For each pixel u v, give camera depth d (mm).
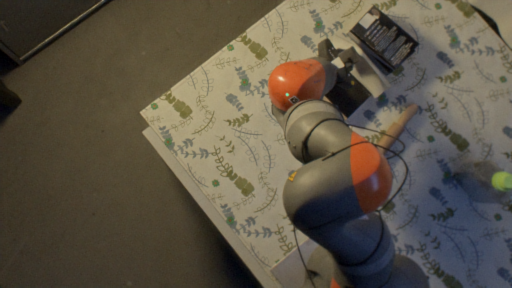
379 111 2194
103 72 3000
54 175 2922
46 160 2933
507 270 2108
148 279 2847
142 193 2909
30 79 2994
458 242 2122
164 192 2909
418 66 2219
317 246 2111
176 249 2868
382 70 2199
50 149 2941
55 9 2695
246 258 2117
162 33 3031
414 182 2154
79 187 2913
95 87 2988
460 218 2135
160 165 2929
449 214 2137
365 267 1554
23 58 2932
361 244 1528
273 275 2105
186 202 2902
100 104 2975
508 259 2113
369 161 1453
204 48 3019
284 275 2096
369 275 1571
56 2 2634
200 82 2210
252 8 3051
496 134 2181
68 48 3019
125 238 2876
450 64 2221
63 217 2891
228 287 2841
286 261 2103
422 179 2156
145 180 2918
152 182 2917
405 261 1719
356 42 2213
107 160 2933
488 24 2453
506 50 2229
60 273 2851
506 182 1914
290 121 1655
